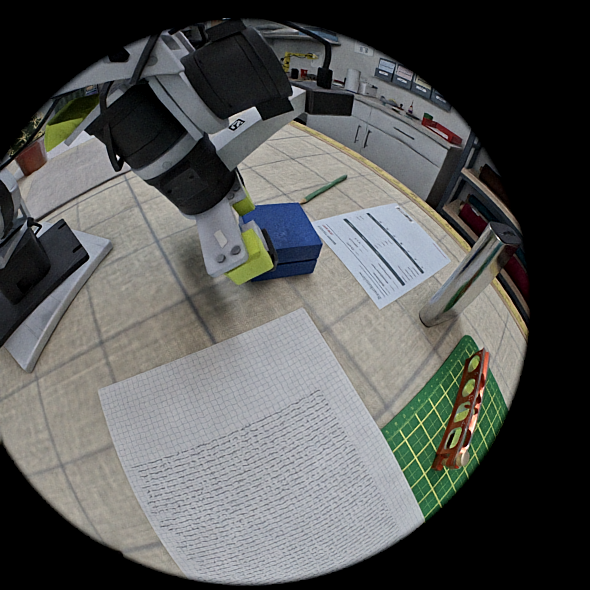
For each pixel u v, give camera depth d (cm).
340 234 31.8
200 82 8.9
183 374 21.4
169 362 22.0
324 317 25.1
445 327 24.6
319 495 15.5
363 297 26.5
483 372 17.4
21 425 16.2
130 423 18.6
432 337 23.9
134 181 38.5
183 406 19.9
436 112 107.1
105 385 20.3
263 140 16.0
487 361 17.9
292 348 23.1
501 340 23.4
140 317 24.4
